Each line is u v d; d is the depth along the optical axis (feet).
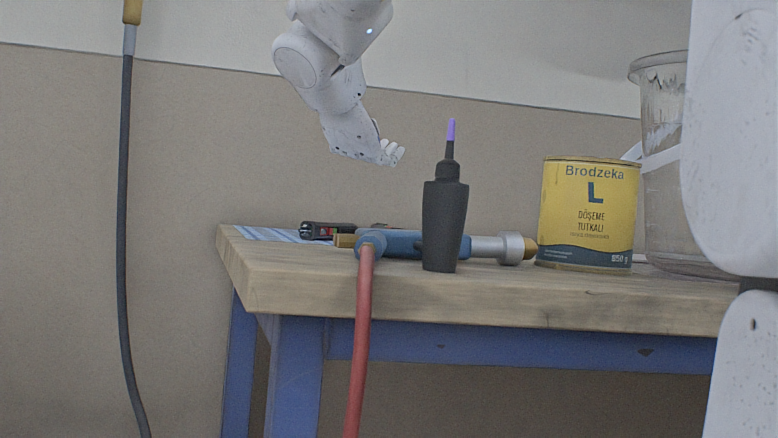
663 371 2.522
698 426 5.017
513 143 4.696
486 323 2.284
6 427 4.120
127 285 4.234
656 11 4.879
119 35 4.193
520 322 2.305
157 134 4.249
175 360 4.299
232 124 4.334
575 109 4.777
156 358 4.277
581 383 4.832
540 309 2.318
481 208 4.662
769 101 1.412
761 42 1.456
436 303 2.248
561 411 4.807
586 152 4.800
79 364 4.191
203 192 4.309
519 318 2.304
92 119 4.174
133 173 4.227
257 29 4.351
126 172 4.094
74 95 4.152
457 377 4.656
